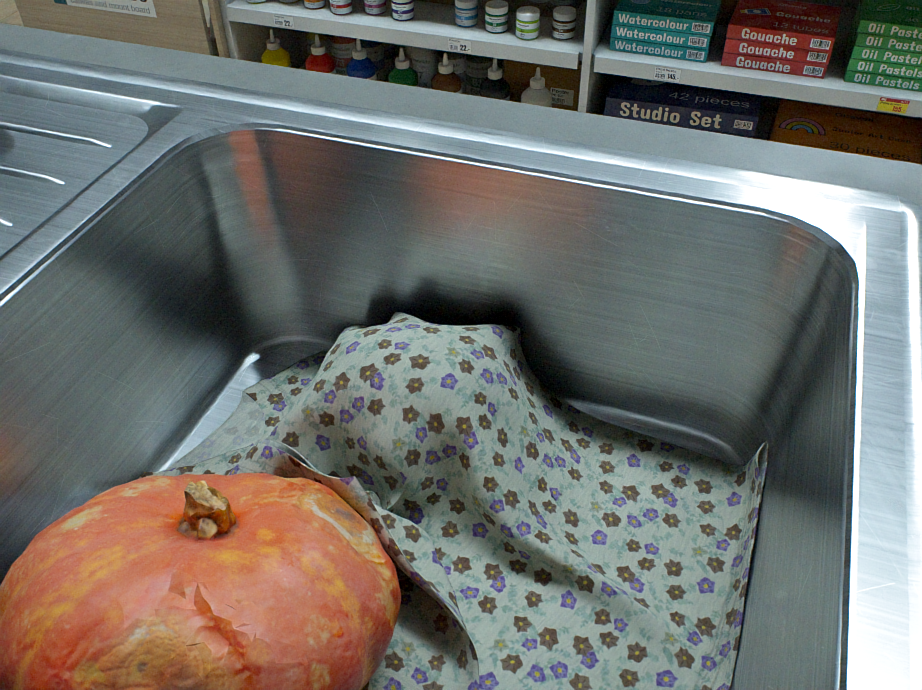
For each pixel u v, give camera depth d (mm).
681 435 578
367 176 545
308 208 577
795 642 340
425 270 575
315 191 566
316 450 526
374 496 515
